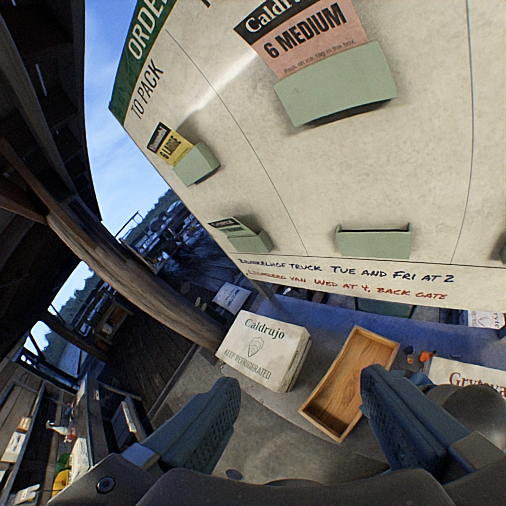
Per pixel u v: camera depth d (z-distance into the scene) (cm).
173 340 223.1
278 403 43.3
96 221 79.9
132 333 306.4
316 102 12.4
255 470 68.6
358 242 23.6
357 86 9.1
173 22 8.1
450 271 17.4
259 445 84.8
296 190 25.4
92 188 141.5
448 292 19.9
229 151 25.4
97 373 272.5
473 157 6.8
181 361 186.9
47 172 48.8
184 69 15.0
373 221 21.7
